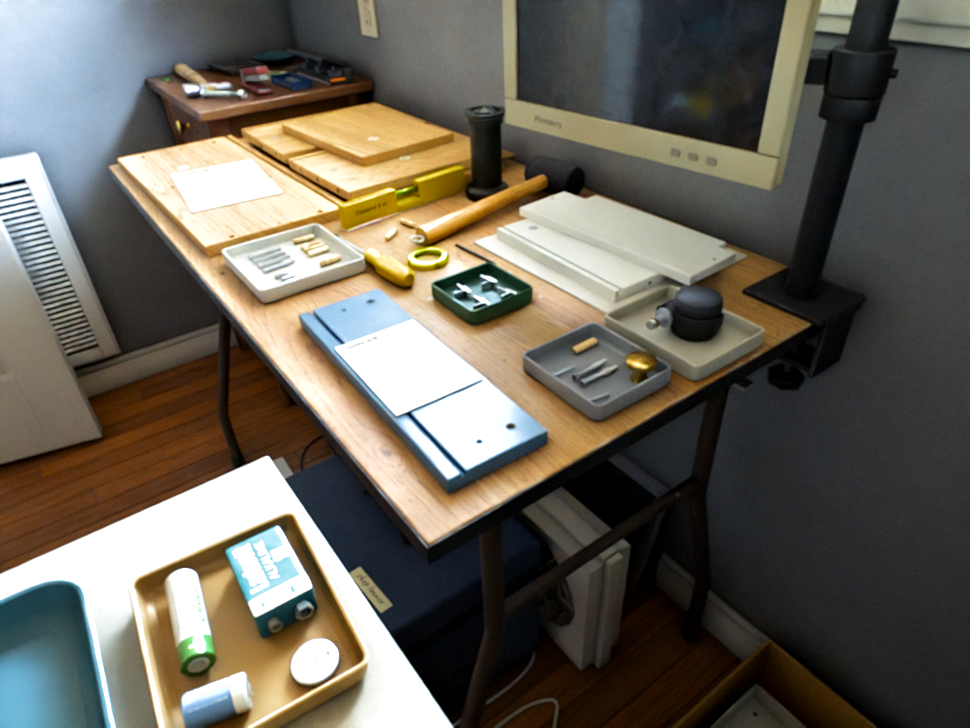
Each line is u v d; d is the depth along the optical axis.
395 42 1.393
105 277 1.797
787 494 0.970
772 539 1.028
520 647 1.160
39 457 1.698
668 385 0.633
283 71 1.646
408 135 1.177
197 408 1.842
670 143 0.645
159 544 0.341
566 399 0.613
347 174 1.065
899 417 0.786
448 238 0.930
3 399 1.585
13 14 1.447
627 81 0.657
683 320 0.672
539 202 0.946
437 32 1.258
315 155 1.154
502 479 0.538
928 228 0.685
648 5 0.607
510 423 0.571
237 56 1.746
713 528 1.131
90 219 1.714
